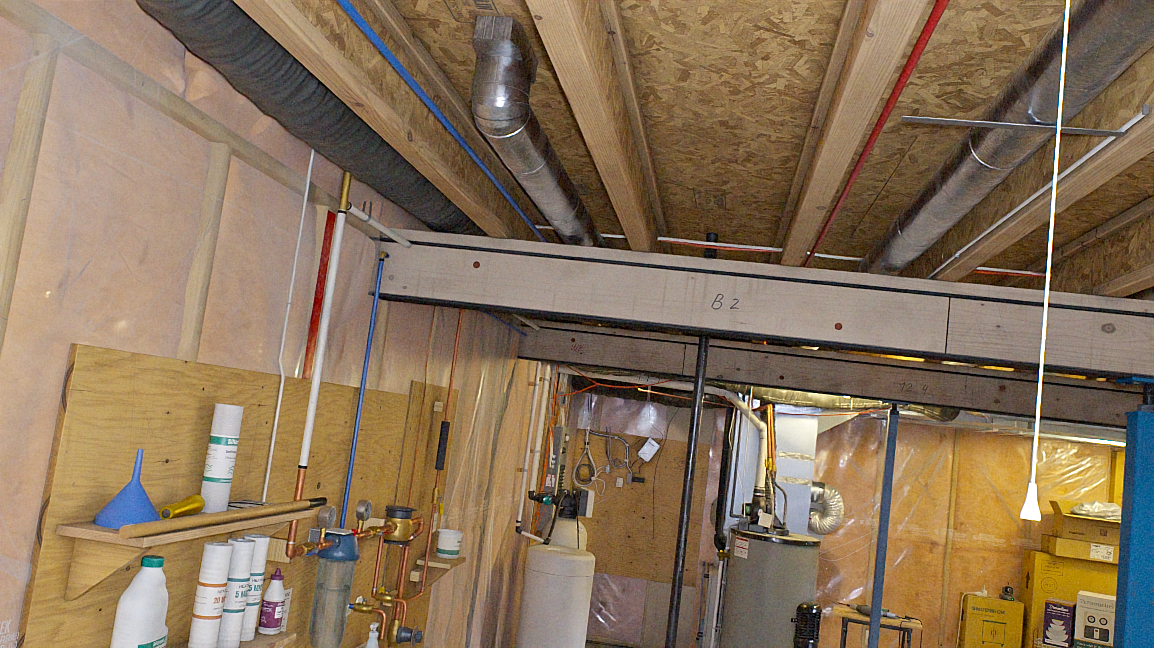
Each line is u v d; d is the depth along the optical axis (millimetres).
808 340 3032
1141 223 2744
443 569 4075
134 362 1953
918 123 2308
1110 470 7775
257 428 2508
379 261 3212
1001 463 7909
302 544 2659
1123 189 2614
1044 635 7145
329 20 1763
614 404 8403
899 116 2277
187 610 2260
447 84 2400
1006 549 7816
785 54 2003
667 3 1836
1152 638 2806
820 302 3043
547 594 5542
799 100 2255
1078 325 2930
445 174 2463
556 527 6192
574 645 5562
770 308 3063
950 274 2884
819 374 5397
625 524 8242
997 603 7495
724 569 6391
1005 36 1797
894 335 2999
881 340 3003
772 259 3986
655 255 3126
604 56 1914
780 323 3052
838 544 8004
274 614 2413
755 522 6309
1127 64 1382
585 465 8338
